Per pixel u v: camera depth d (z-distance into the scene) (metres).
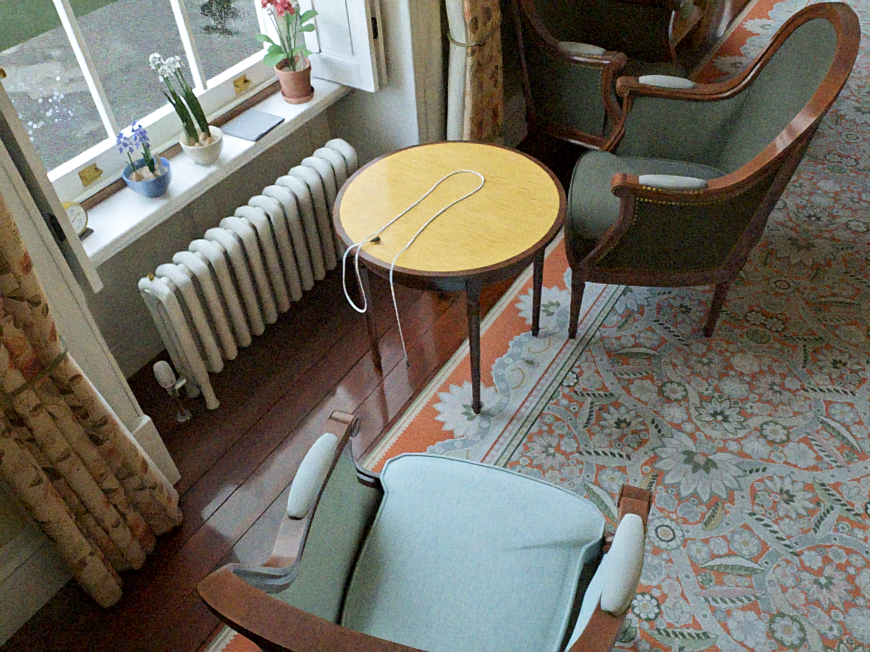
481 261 1.788
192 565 1.901
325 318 2.539
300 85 2.366
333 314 2.552
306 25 2.261
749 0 4.279
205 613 1.808
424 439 2.144
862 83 3.506
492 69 2.560
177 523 1.958
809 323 2.398
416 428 2.174
